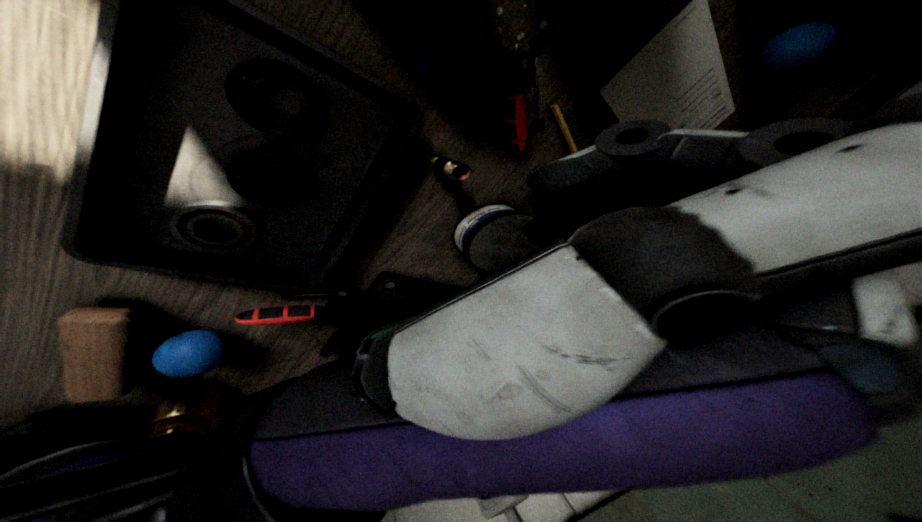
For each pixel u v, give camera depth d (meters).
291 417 0.095
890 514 0.244
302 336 0.392
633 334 0.056
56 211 0.223
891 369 0.055
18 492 0.080
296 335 0.387
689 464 0.058
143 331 0.303
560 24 0.254
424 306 0.390
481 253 0.340
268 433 0.096
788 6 0.338
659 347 0.059
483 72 0.268
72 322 0.235
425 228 0.353
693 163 0.097
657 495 0.352
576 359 0.058
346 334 0.403
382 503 0.079
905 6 0.373
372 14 0.213
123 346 0.264
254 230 0.265
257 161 0.234
